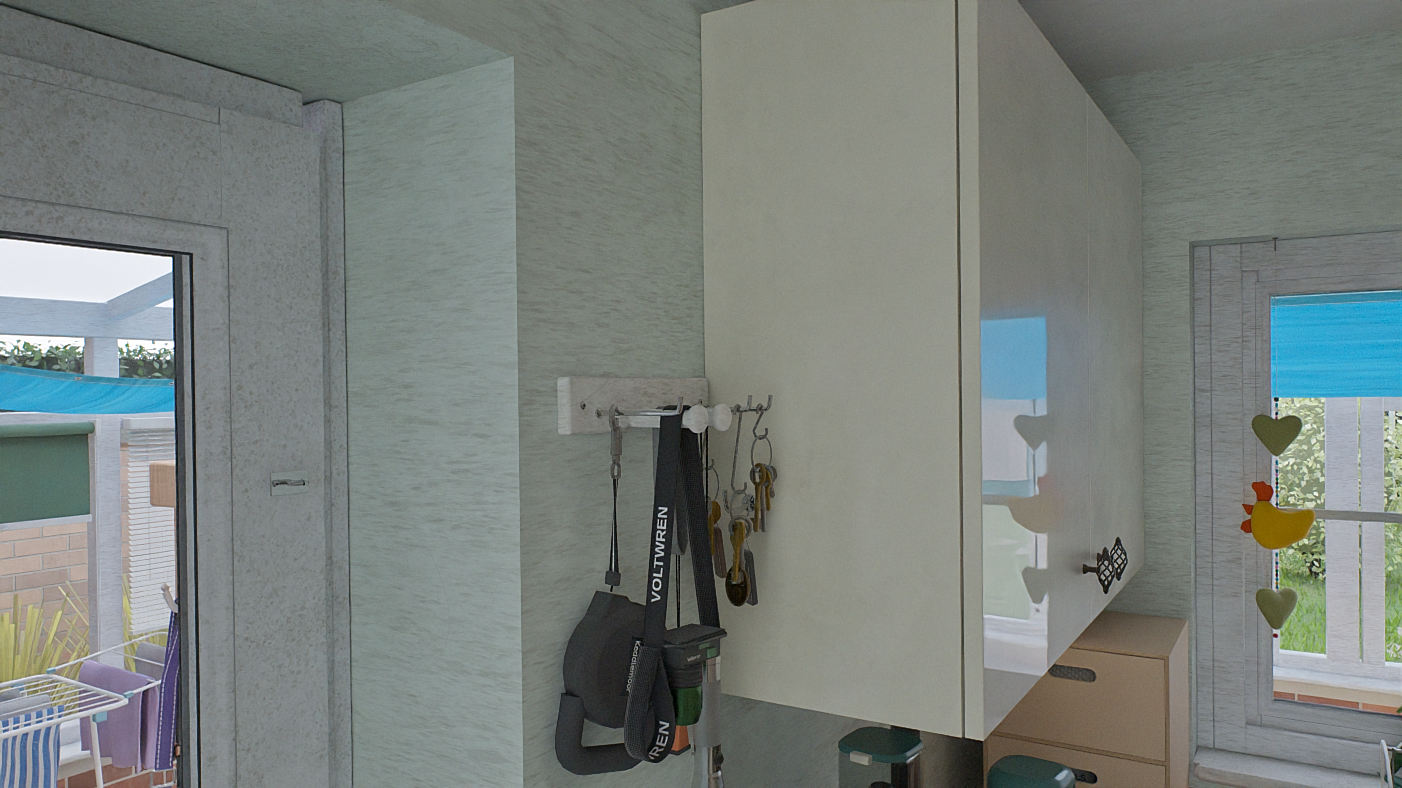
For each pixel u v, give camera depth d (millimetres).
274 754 815
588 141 859
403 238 852
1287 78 1604
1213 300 1733
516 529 784
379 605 876
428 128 833
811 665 957
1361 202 1552
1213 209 1665
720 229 1007
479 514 806
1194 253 1749
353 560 895
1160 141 1708
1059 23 1486
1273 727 1708
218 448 777
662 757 800
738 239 996
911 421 898
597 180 870
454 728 825
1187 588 1695
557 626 820
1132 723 1488
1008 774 1025
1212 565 1743
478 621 808
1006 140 943
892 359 907
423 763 847
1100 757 1514
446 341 824
